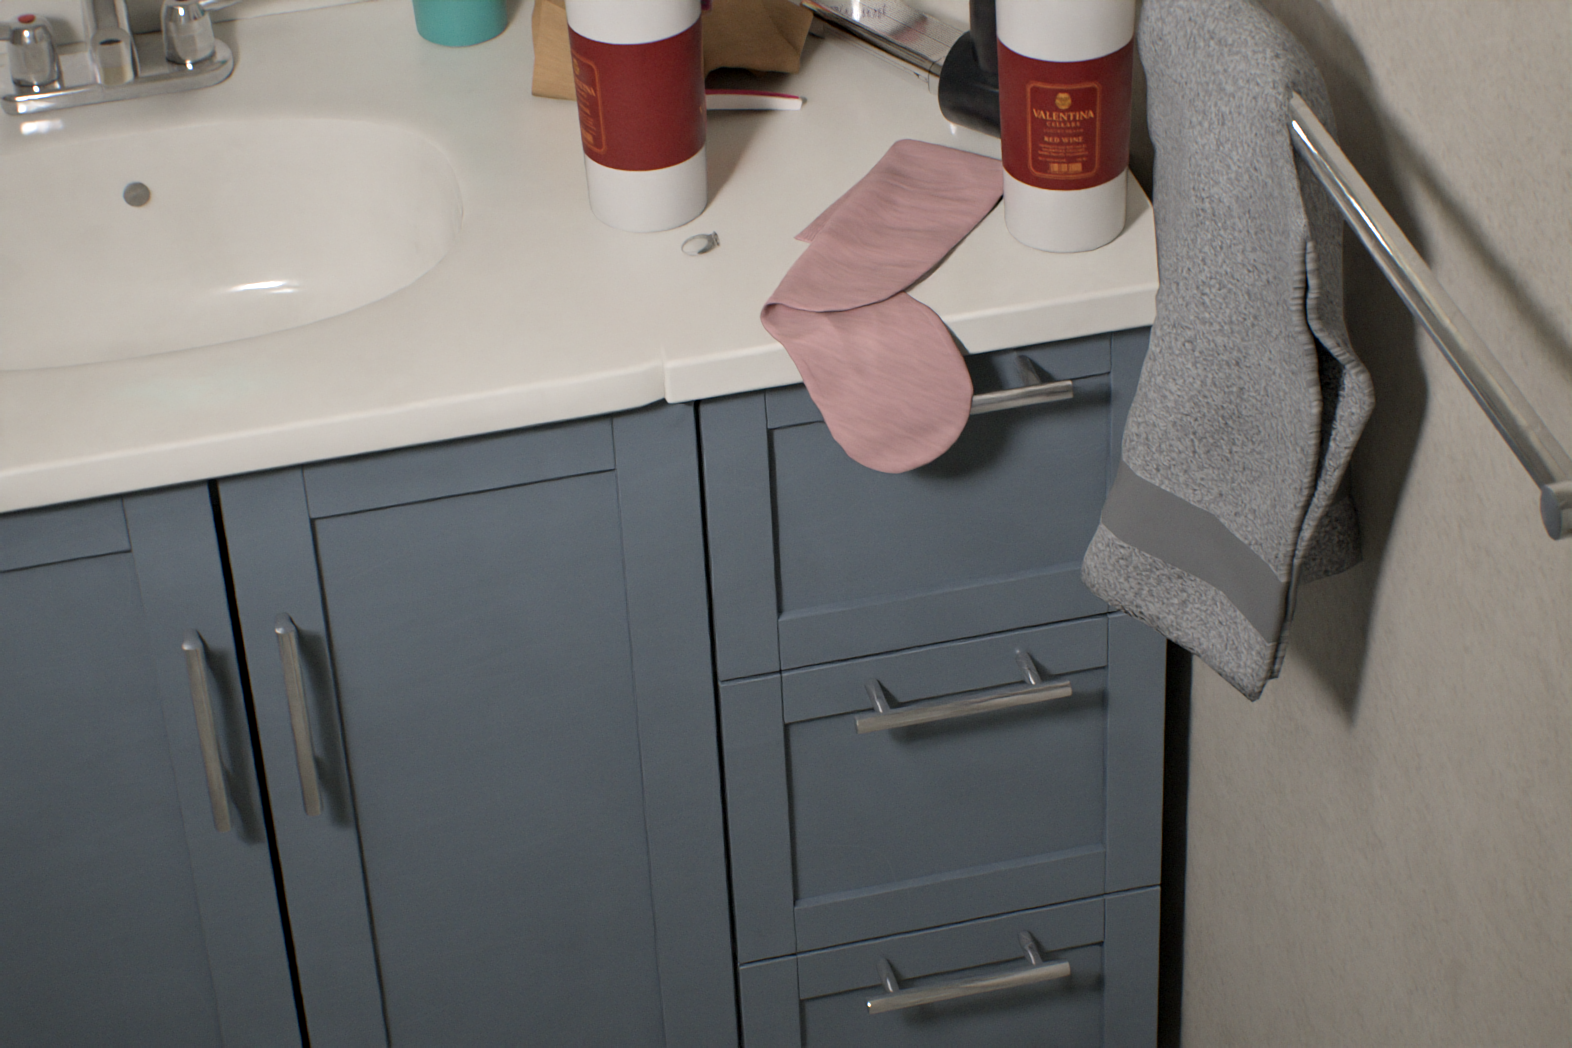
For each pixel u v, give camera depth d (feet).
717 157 7.444
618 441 6.971
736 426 7.015
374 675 7.188
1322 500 6.040
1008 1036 8.186
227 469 6.714
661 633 7.262
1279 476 6.095
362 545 7.002
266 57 7.891
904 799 7.703
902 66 7.636
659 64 6.969
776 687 7.412
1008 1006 8.131
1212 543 6.323
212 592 6.951
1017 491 7.300
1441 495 6.043
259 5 8.029
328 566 7.011
